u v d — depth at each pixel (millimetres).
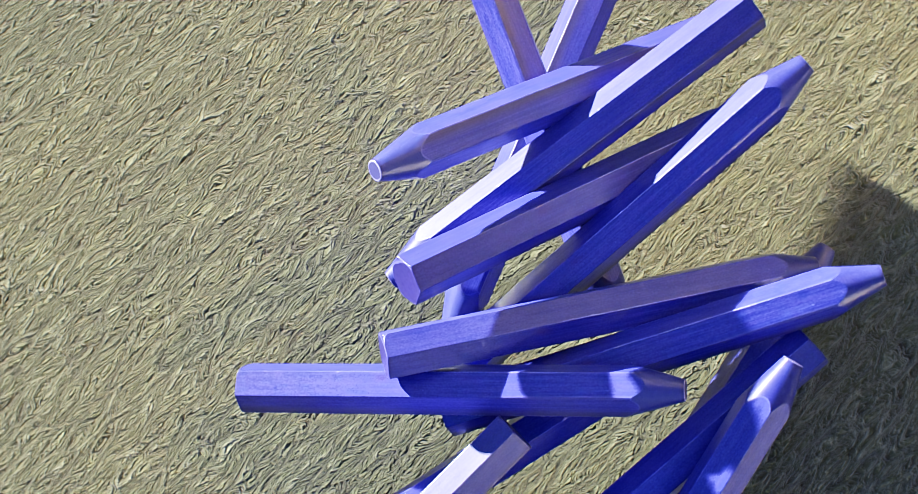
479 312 426
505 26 437
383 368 429
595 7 460
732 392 420
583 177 432
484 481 417
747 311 416
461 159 415
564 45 457
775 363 410
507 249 417
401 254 409
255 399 436
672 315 425
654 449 424
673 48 425
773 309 414
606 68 436
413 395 423
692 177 423
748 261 433
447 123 410
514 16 438
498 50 440
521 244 419
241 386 436
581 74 432
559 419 434
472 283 443
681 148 426
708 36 424
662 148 440
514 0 438
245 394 435
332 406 431
